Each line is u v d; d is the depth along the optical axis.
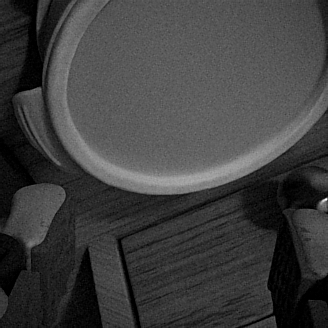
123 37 0.229
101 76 0.238
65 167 0.268
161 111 0.260
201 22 0.234
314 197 0.308
